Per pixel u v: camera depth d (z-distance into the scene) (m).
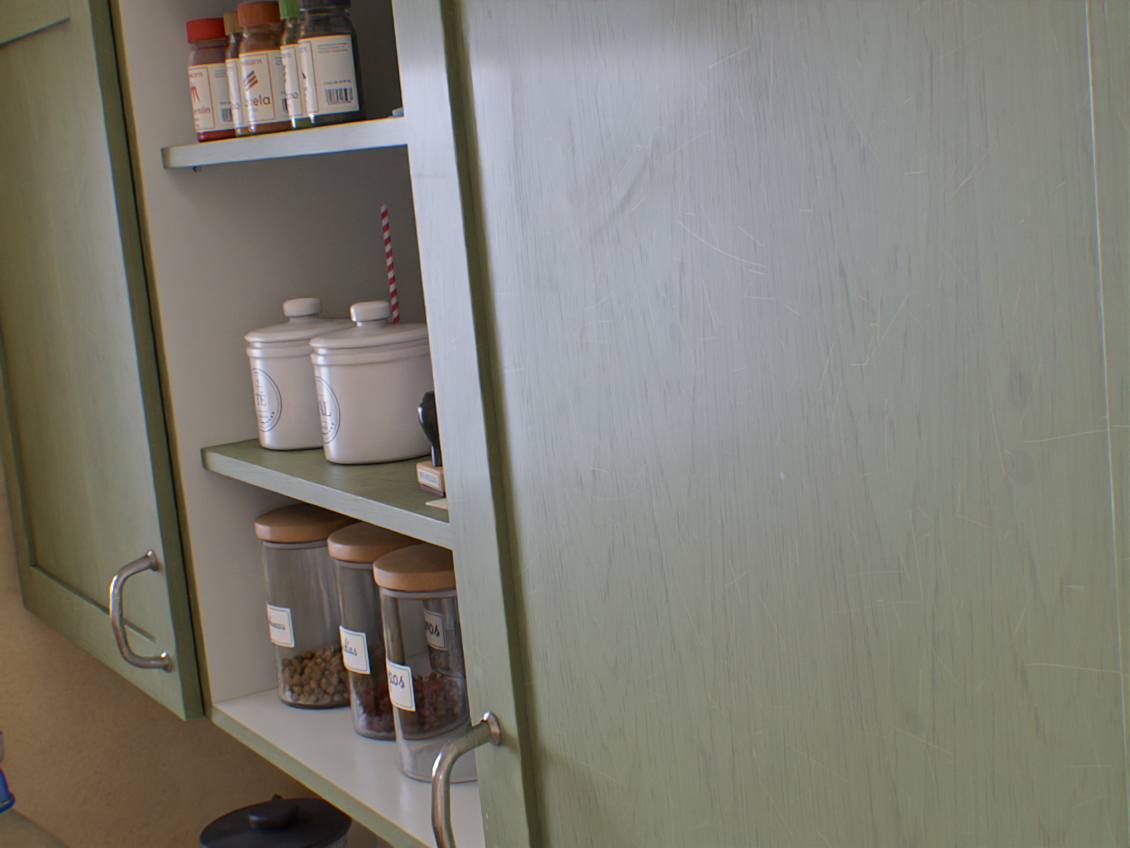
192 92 1.551
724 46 0.795
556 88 0.924
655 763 0.949
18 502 2.101
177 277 1.597
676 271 0.857
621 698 0.969
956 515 0.714
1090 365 0.640
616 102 0.878
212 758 2.324
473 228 1.024
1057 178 0.639
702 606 0.885
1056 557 0.670
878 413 0.745
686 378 0.864
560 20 0.910
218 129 1.545
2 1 1.801
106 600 1.862
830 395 0.771
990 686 0.713
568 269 0.943
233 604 1.650
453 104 1.011
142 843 2.287
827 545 0.790
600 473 0.949
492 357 1.033
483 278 1.027
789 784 0.845
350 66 1.333
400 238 1.701
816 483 0.789
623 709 0.969
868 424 0.752
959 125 0.677
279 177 1.636
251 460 1.526
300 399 1.543
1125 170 0.602
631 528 0.931
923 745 0.755
